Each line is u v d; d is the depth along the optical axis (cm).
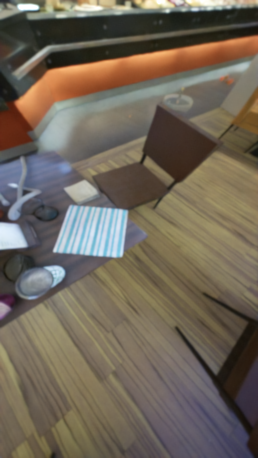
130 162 157.3
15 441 65.9
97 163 154.1
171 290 98.8
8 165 54.2
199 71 281.9
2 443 65.5
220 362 82.3
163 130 65.1
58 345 82.4
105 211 46.4
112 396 74.0
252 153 173.3
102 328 87.1
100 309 91.6
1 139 130.9
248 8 214.1
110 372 78.2
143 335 86.4
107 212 46.3
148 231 119.1
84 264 38.5
